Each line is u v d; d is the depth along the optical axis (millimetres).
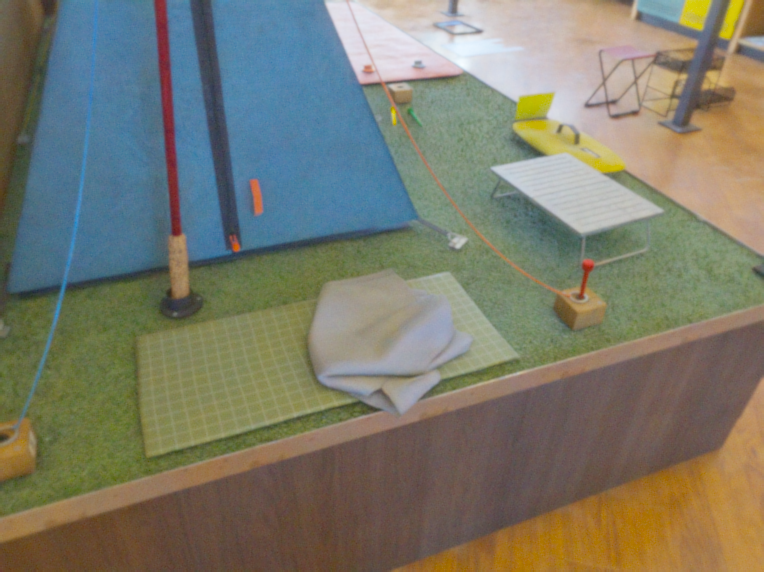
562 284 1127
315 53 976
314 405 857
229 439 813
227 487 821
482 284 1118
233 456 788
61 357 929
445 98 1936
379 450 902
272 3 910
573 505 1251
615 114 3080
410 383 852
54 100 875
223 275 1118
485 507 1125
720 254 1227
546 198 1209
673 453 1302
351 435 854
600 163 1450
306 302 1048
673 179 2522
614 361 1002
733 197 2405
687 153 2746
